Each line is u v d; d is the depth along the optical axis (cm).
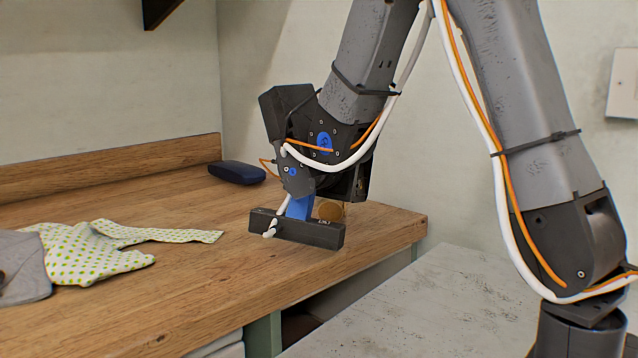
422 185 89.9
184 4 114.7
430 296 54.8
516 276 59.3
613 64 63.4
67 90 100.1
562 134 34.6
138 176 112.4
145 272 66.4
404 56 87.2
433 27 82.3
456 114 82.6
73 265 62.5
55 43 96.9
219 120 127.4
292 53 105.9
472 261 63.3
